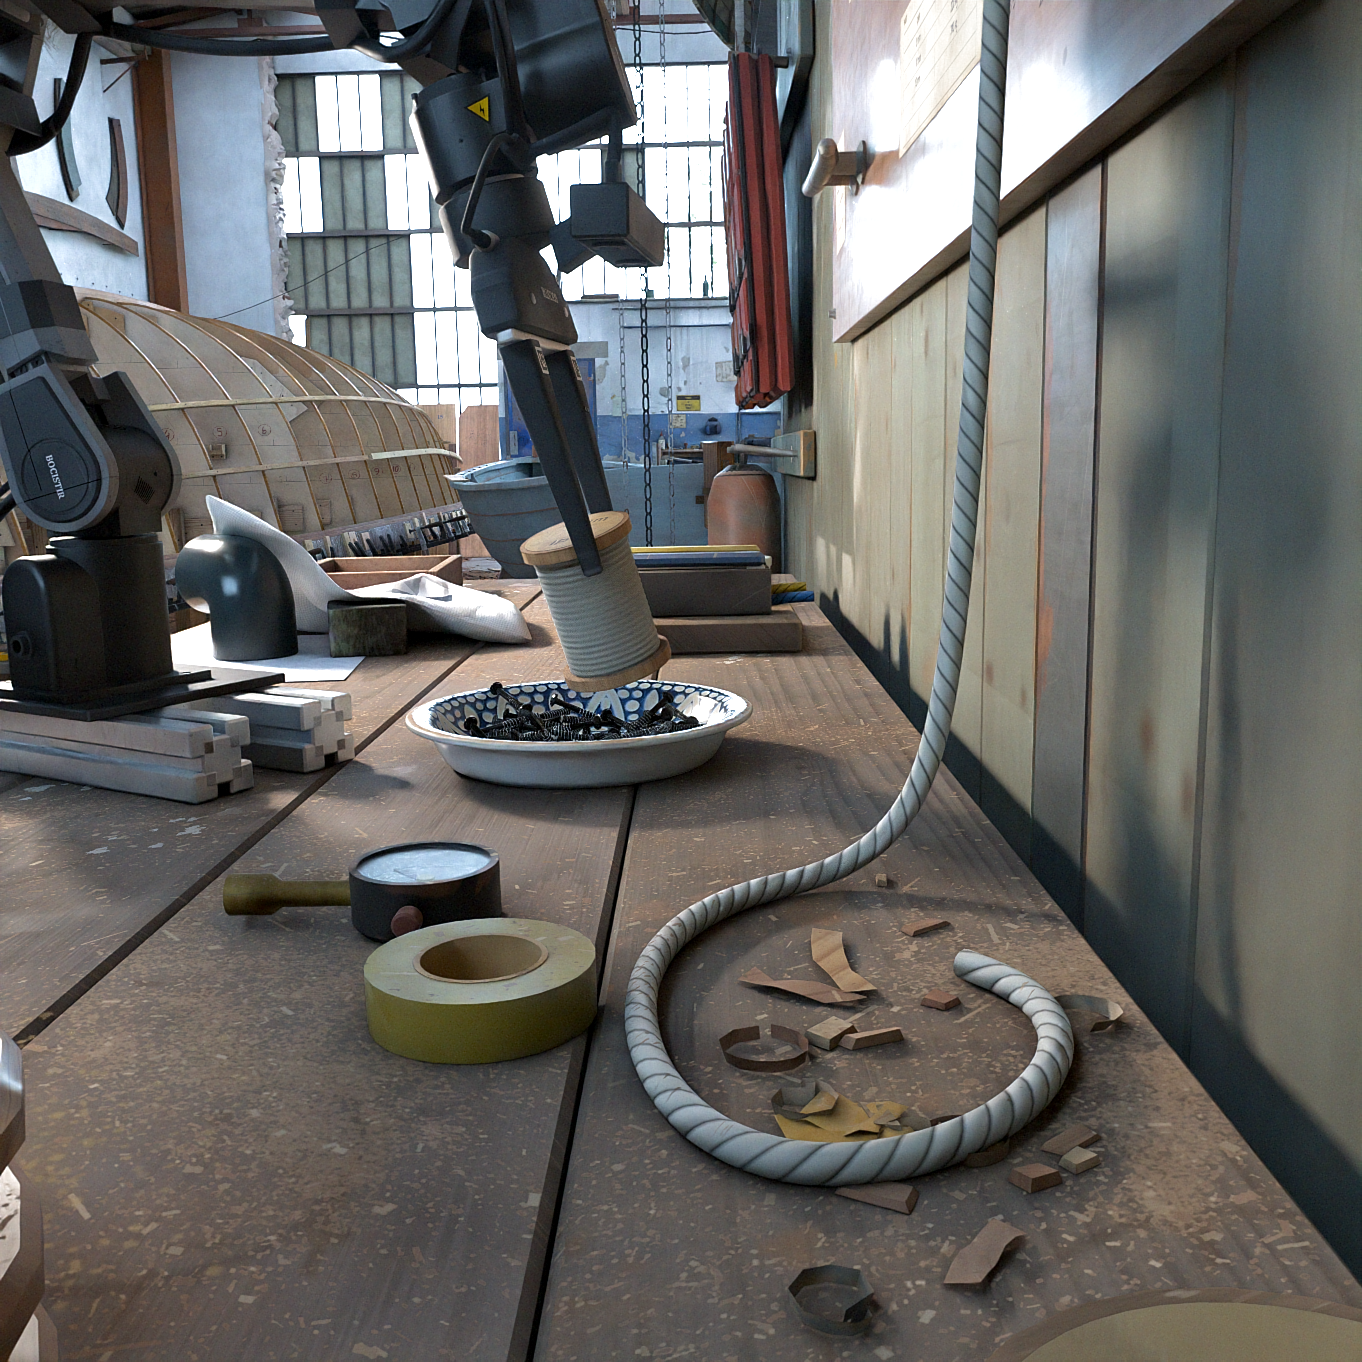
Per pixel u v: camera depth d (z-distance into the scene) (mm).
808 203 2044
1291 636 399
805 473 1982
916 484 1080
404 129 14075
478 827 627
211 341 7170
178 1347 259
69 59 12122
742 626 1157
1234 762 444
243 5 719
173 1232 298
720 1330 262
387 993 385
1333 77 365
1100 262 579
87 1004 427
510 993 383
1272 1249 284
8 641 742
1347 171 358
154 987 440
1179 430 487
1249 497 428
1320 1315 128
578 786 693
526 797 681
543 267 728
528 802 671
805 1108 346
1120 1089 357
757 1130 340
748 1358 253
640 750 687
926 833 603
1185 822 489
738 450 2101
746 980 434
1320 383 377
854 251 1302
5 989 441
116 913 516
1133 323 536
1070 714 639
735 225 2160
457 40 662
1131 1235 290
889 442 1232
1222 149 442
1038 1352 124
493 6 641
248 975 449
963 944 466
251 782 707
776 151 1947
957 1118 324
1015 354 738
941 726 529
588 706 844
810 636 1267
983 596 836
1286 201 396
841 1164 308
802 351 2216
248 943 480
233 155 13863
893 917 494
